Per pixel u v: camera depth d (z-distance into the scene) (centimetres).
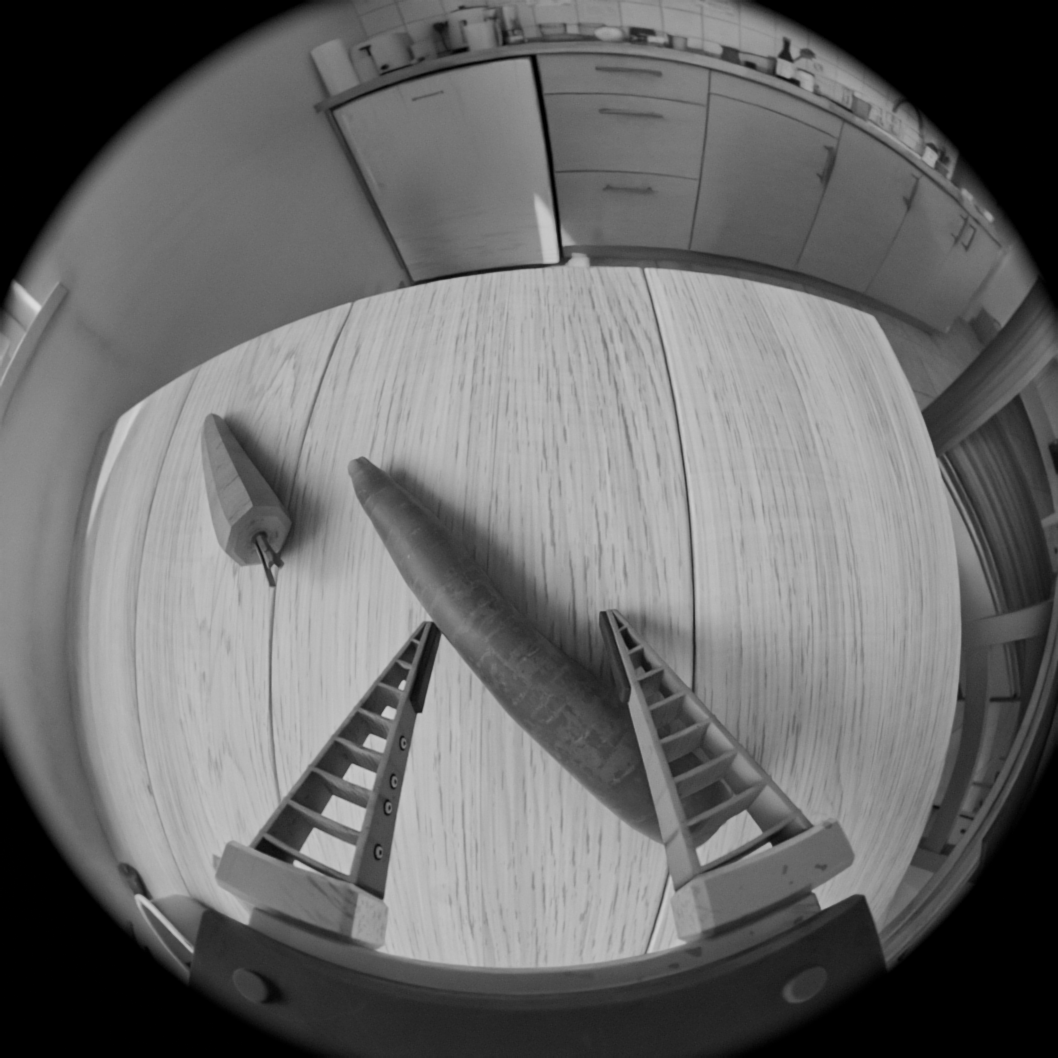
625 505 12.3
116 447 20.9
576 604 11.7
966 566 41.5
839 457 11.6
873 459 11.4
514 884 9.1
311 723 11.6
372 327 16.5
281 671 12.3
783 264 92.8
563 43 28.5
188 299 35.8
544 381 14.1
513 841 9.7
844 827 7.4
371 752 6.2
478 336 15.2
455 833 10.0
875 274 75.8
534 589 12.0
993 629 16.1
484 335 15.2
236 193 34.5
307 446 15.0
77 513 21.7
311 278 68.6
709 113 44.5
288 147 39.9
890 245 58.6
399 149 62.4
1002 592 29.4
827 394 12.4
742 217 79.4
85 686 14.2
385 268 103.1
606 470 12.8
